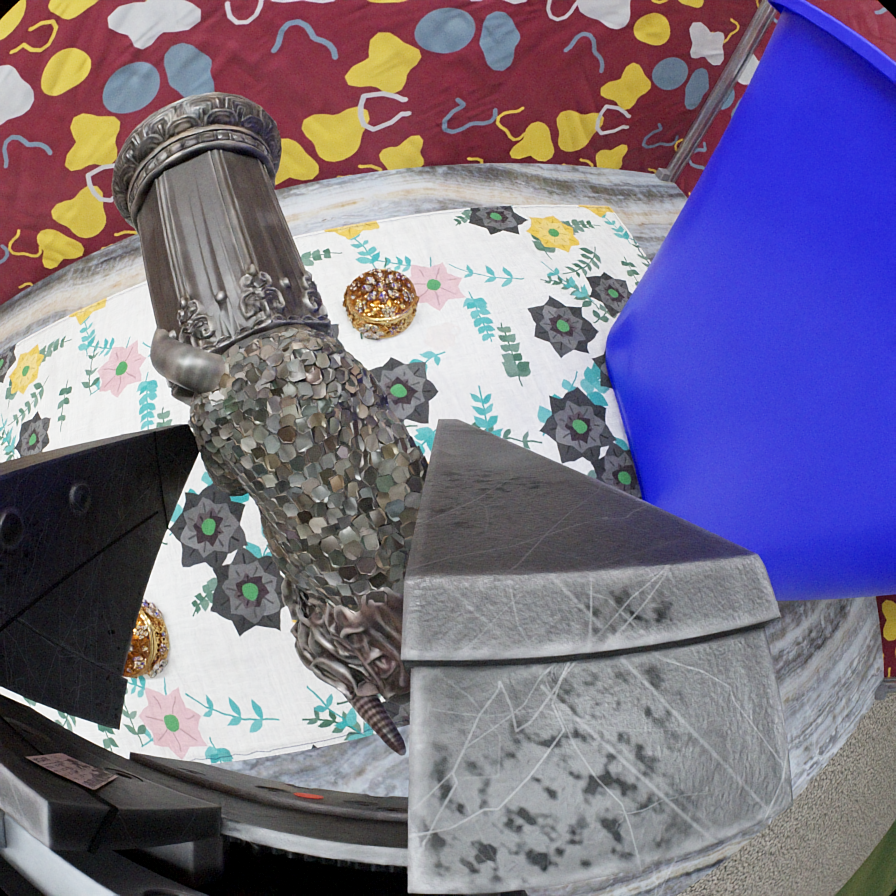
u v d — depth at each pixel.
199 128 0.092
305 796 0.050
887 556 0.120
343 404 0.099
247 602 0.293
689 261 0.244
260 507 0.101
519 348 0.399
